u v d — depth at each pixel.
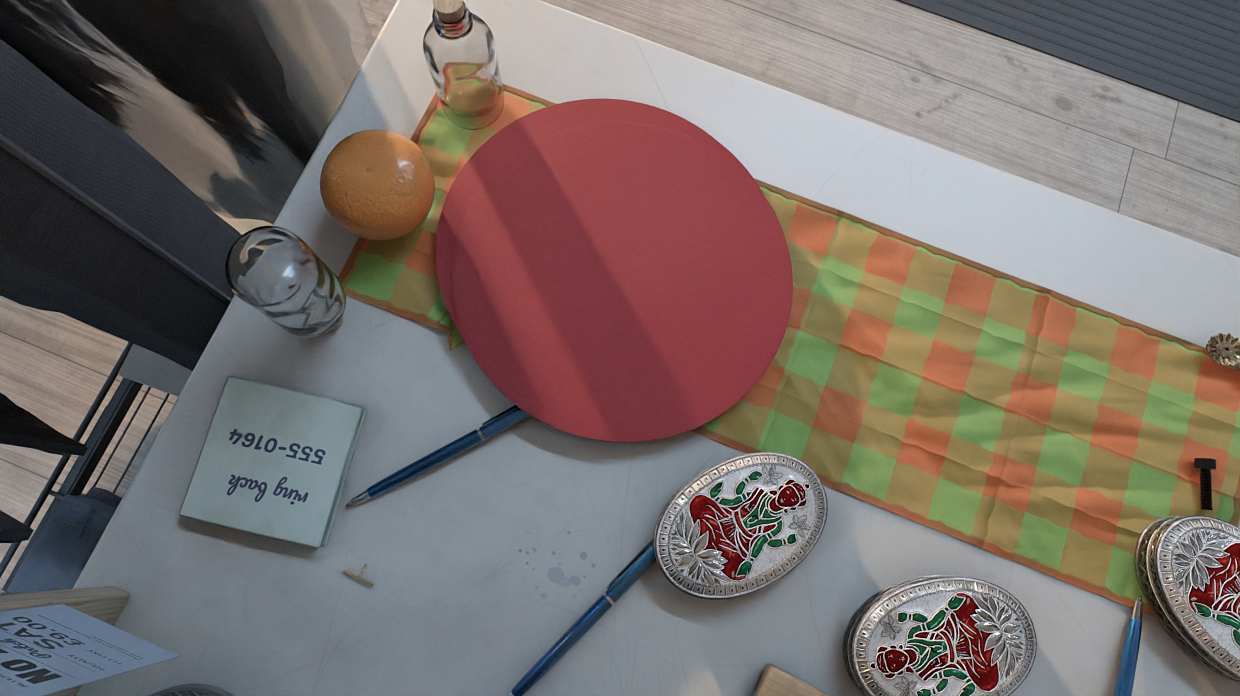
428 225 0.490
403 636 0.431
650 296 0.470
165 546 0.438
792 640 0.436
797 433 0.464
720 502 0.433
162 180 0.467
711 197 0.491
